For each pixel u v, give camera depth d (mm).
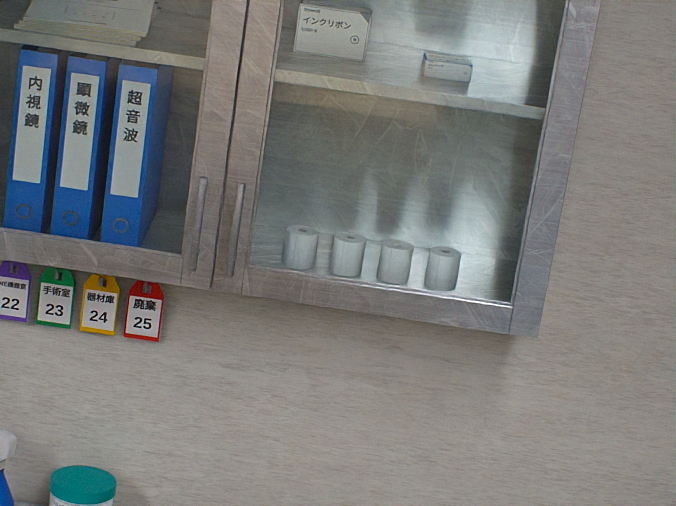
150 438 3472
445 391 3411
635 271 3321
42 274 3385
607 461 3435
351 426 3442
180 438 3469
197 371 3426
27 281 3366
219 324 3396
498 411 3417
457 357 3389
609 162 3263
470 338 3377
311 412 3438
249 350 3408
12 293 3375
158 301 3364
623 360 3373
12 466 3506
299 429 3450
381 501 3485
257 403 3439
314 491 3487
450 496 3474
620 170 3266
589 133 3249
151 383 3438
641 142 3249
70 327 3389
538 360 3382
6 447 3351
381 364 3402
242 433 3459
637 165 3262
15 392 3459
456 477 3462
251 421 3450
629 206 3285
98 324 3384
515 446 3436
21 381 3452
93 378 3442
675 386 3383
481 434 3433
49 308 3380
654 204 3281
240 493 3496
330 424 3443
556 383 3394
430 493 3475
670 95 3221
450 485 3467
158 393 3444
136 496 3510
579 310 3349
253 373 3421
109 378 3440
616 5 3178
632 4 3176
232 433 3460
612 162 3262
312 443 3457
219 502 3504
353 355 3399
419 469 3461
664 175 3264
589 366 3380
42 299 3375
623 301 3339
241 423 3453
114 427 3470
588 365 3380
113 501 3516
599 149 3257
